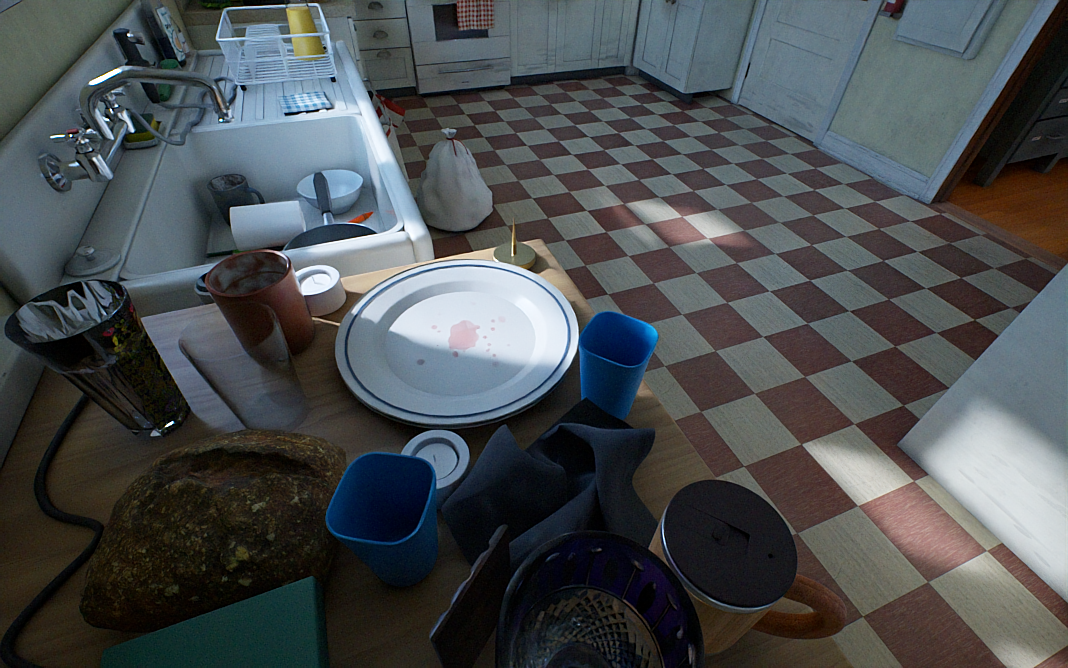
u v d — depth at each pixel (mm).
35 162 703
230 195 1090
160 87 1221
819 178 2990
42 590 364
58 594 368
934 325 2026
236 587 320
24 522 407
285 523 341
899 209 2729
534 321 578
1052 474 1217
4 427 454
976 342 1957
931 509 1435
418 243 794
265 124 1126
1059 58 2504
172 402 459
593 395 459
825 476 1508
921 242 2486
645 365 422
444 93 3938
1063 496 1207
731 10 3505
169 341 562
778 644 353
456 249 2363
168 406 454
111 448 459
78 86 882
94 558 327
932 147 2702
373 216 1196
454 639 274
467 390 503
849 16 2946
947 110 2594
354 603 367
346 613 362
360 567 386
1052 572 1269
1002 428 1296
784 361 1860
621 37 4146
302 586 295
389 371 517
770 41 3508
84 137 719
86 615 322
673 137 3409
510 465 394
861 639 1187
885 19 2765
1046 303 1147
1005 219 2671
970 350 1923
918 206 2758
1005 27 2297
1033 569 1309
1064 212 2740
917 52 2658
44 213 693
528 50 3949
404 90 3874
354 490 345
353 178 1225
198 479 342
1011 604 1251
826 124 3236
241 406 497
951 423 1416
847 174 3038
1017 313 2093
